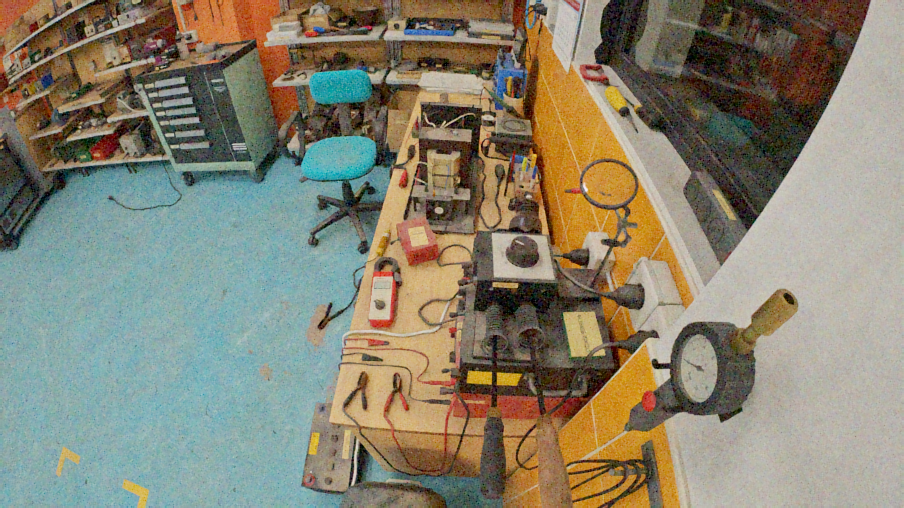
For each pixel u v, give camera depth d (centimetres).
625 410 43.0
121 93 208.3
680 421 31.9
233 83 191.7
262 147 240.3
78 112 233.1
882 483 9.6
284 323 173.2
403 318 88.3
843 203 15.8
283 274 194.1
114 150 253.0
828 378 16.0
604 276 76.2
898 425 9.9
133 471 111.8
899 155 11.2
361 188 230.2
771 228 22.5
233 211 227.6
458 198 108.3
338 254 206.5
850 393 14.0
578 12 96.2
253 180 248.0
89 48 200.8
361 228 206.2
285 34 191.5
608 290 75.5
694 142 62.2
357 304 90.1
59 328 150.2
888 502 8.6
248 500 115.8
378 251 100.0
